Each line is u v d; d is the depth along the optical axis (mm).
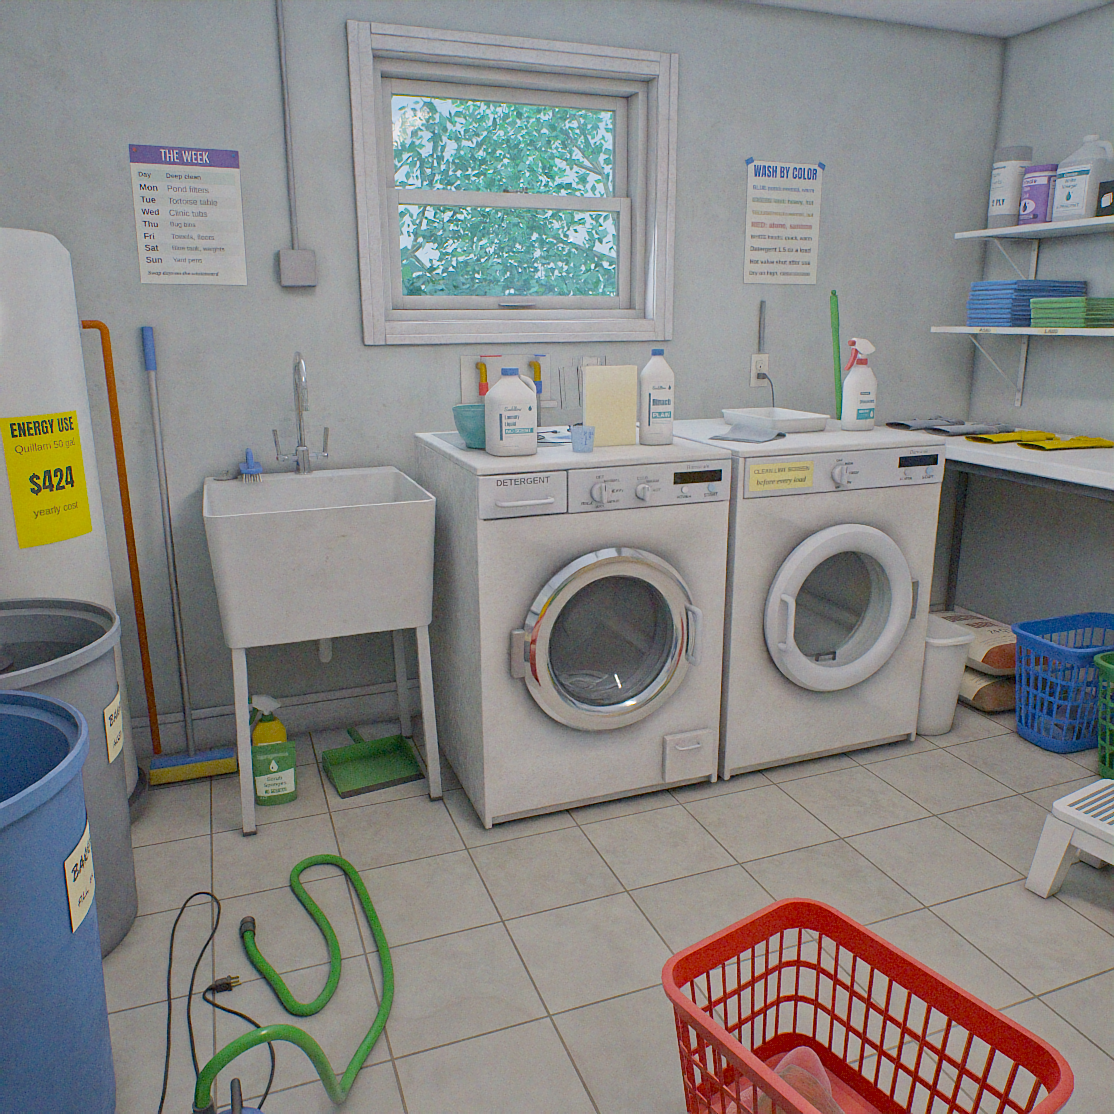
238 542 2140
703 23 2871
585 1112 1519
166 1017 1730
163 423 2588
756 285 3153
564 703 2276
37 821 1245
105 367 2270
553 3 2696
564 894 2104
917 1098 1538
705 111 2941
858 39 3073
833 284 3262
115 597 2651
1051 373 3243
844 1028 1695
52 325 2070
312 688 2927
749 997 1777
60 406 2108
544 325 2907
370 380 2765
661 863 2221
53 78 2304
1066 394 3194
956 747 2807
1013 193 3115
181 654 2602
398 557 2292
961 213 3387
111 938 1902
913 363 3468
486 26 2645
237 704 2261
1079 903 2049
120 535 2616
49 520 2106
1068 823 2010
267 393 2669
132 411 2552
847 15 3028
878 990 1791
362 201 2621
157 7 2347
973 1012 1353
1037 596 3392
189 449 2629
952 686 2843
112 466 2567
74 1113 1367
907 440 2526
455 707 2540
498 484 2127
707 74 2915
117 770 1900
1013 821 2390
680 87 2893
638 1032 1691
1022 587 3454
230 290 2569
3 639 2040
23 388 2018
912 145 3244
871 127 3169
